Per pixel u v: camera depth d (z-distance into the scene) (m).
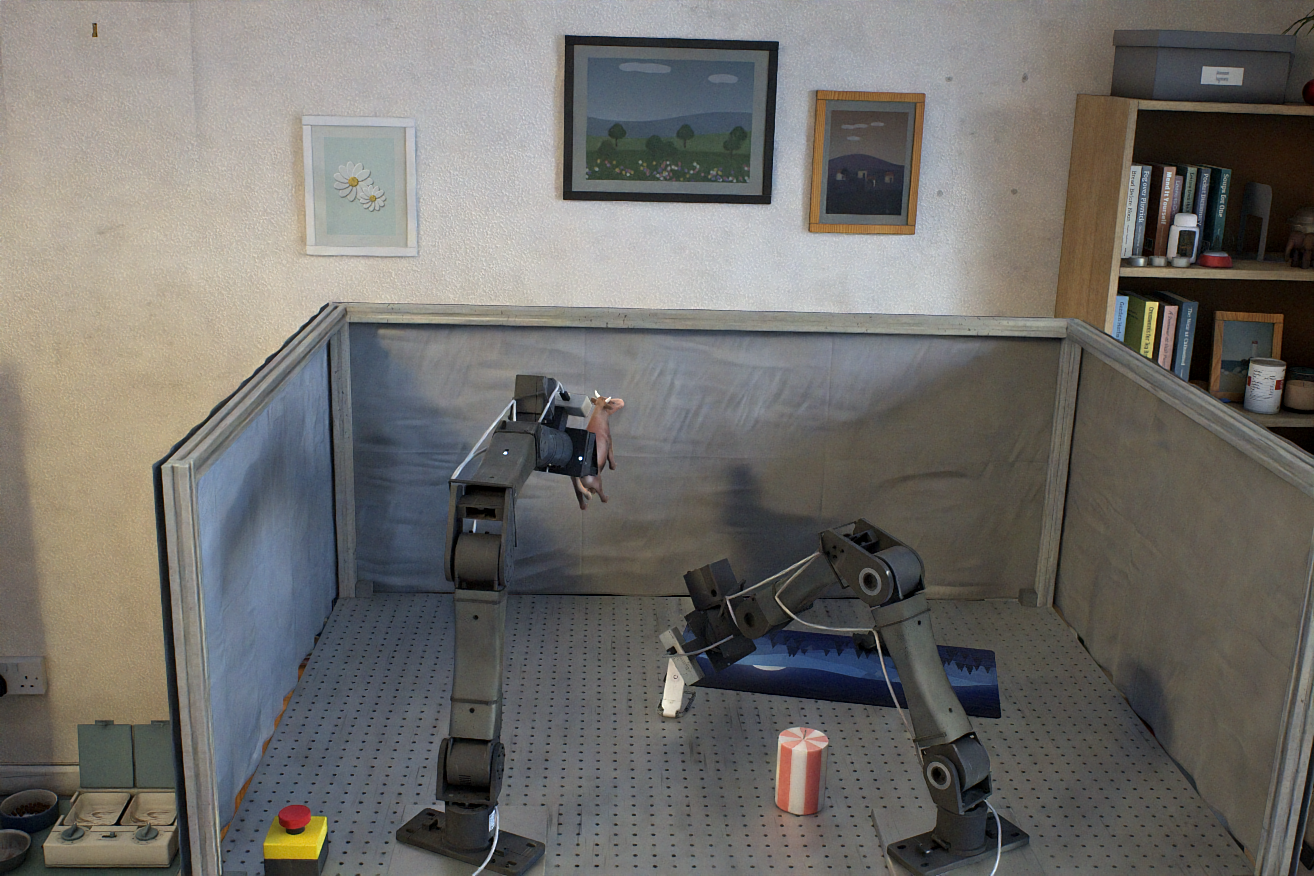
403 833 1.820
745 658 2.430
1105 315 2.898
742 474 2.638
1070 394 2.581
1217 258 2.908
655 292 3.143
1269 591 1.834
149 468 3.174
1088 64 3.070
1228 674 1.933
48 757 3.352
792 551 2.684
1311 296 3.225
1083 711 2.269
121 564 3.232
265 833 1.854
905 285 3.178
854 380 2.595
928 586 2.711
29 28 2.899
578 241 3.100
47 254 3.028
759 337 2.568
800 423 2.614
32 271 3.036
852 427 2.620
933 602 2.703
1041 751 2.135
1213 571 2.001
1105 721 2.237
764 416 2.611
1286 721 1.705
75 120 2.956
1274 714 1.813
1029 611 2.672
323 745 2.090
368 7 2.935
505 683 2.312
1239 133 3.109
